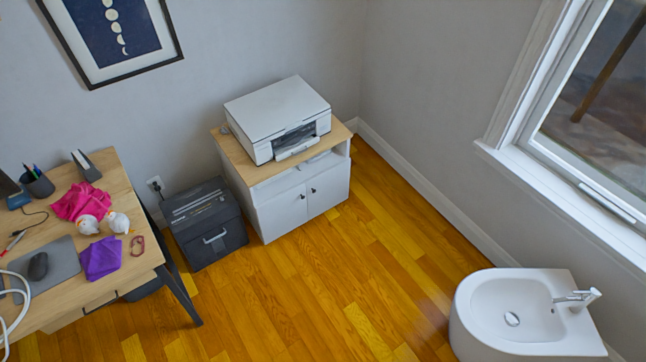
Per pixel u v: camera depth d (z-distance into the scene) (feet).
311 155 6.273
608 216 5.086
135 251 4.668
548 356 4.860
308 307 6.638
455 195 7.240
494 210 6.527
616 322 5.461
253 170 6.056
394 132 8.043
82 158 5.438
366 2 6.970
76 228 4.893
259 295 6.788
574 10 4.269
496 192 6.300
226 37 5.859
